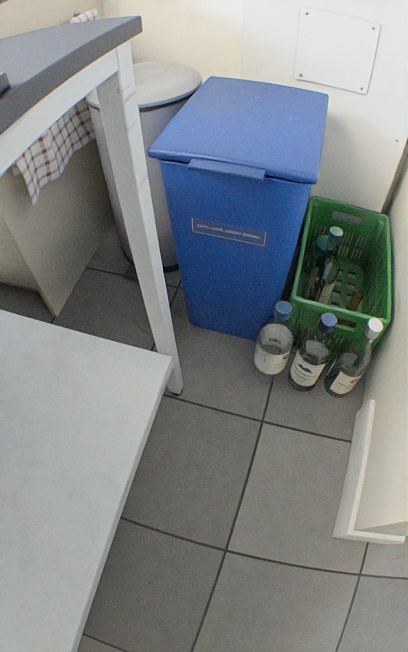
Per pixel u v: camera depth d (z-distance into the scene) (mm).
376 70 669
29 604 508
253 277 810
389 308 814
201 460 885
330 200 1001
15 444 673
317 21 609
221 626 673
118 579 731
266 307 894
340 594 700
